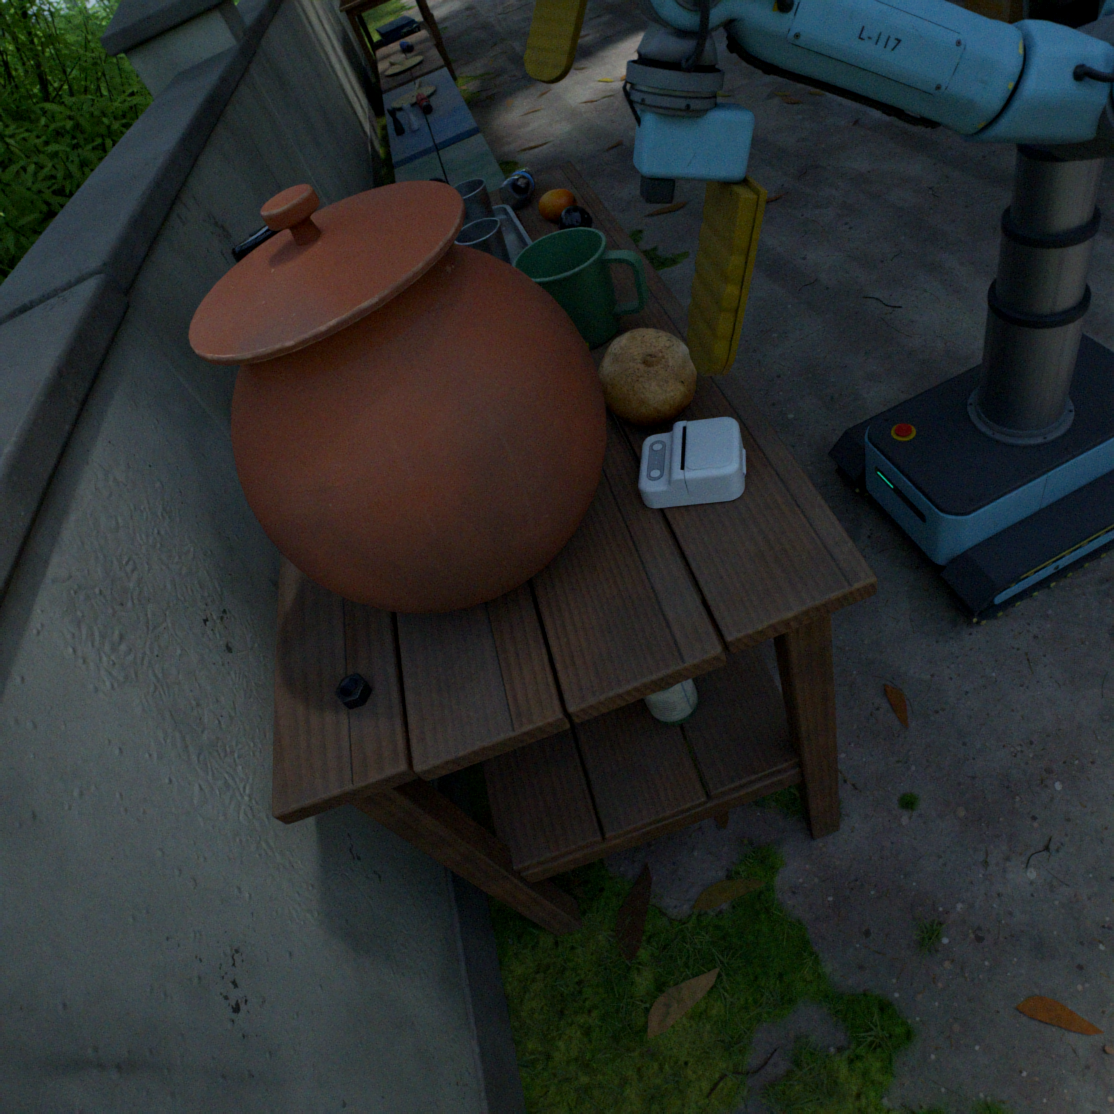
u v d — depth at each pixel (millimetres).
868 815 1190
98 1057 459
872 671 1350
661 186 527
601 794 1020
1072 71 468
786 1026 1030
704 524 695
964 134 528
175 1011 536
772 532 666
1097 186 950
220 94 1527
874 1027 987
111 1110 452
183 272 1075
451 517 529
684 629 629
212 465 961
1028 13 856
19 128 3526
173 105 1496
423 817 781
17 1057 411
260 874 717
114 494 728
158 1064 501
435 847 842
